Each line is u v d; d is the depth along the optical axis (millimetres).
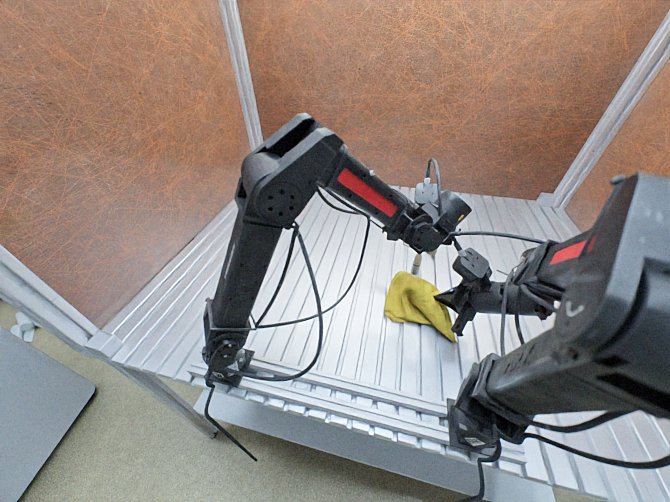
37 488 943
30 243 441
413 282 583
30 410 925
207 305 403
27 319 1405
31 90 414
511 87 764
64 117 459
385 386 484
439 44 739
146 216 645
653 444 416
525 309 402
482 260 447
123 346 547
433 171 980
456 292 491
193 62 711
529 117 802
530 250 446
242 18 807
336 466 983
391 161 993
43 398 964
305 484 946
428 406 440
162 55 620
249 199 275
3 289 390
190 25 683
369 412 436
